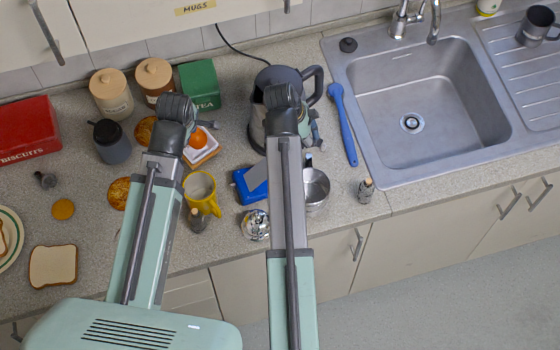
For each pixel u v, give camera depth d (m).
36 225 1.648
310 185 1.682
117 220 1.653
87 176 1.708
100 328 0.672
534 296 2.484
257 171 1.641
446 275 2.521
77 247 1.613
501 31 1.912
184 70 1.749
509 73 1.847
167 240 1.205
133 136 1.759
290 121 1.322
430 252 2.173
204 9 1.247
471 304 2.471
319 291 2.207
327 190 1.653
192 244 1.624
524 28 1.836
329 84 1.829
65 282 1.570
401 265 2.212
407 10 1.937
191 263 1.603
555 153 1.731
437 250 2.176
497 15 1.936
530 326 2.434
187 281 1.746
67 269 1.584
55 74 1.755
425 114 1.985
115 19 1.204
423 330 2.429
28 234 1.638
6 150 1.660
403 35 1.890
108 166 1.720
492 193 1.822
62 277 1.575
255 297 2.055
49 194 1.686
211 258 1.608
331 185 1.693
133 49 1.756
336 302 2.477
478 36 1.899
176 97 1.260
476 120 1.944
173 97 1.260
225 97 1.812
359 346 2.405
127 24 1.224
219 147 1.702
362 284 2.286
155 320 0.702
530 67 1.856
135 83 1.833
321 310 2.464
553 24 1.815
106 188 1.692
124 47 1.739
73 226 1.647
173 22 1.255
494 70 1.844
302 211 1.241
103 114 1.764
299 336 1.141
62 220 1.654
